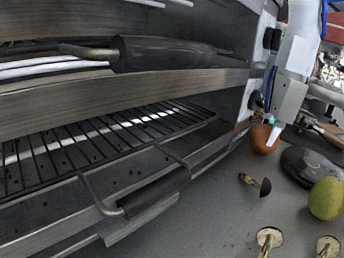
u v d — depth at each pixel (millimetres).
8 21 195
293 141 450
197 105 335
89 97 105
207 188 280
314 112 783
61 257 133
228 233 209
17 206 158
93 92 106
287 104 289
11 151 231
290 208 249
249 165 346
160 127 374
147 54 78
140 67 80
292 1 251
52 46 96
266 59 298
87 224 144
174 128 377
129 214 118
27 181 193
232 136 315
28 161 225
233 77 230
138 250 178
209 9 275
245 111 312
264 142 353
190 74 165
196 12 293
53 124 94
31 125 84
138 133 342
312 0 219
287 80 285
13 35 210
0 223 132
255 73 283
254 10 204
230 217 232
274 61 351
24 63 207
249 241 198
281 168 345
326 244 167
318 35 249
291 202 260
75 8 264
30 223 146
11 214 146
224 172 320
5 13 186
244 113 313
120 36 71
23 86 113
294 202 260
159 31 368
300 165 315
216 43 286
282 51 293
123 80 118
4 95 68
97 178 225
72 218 129
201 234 205
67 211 172
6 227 132
